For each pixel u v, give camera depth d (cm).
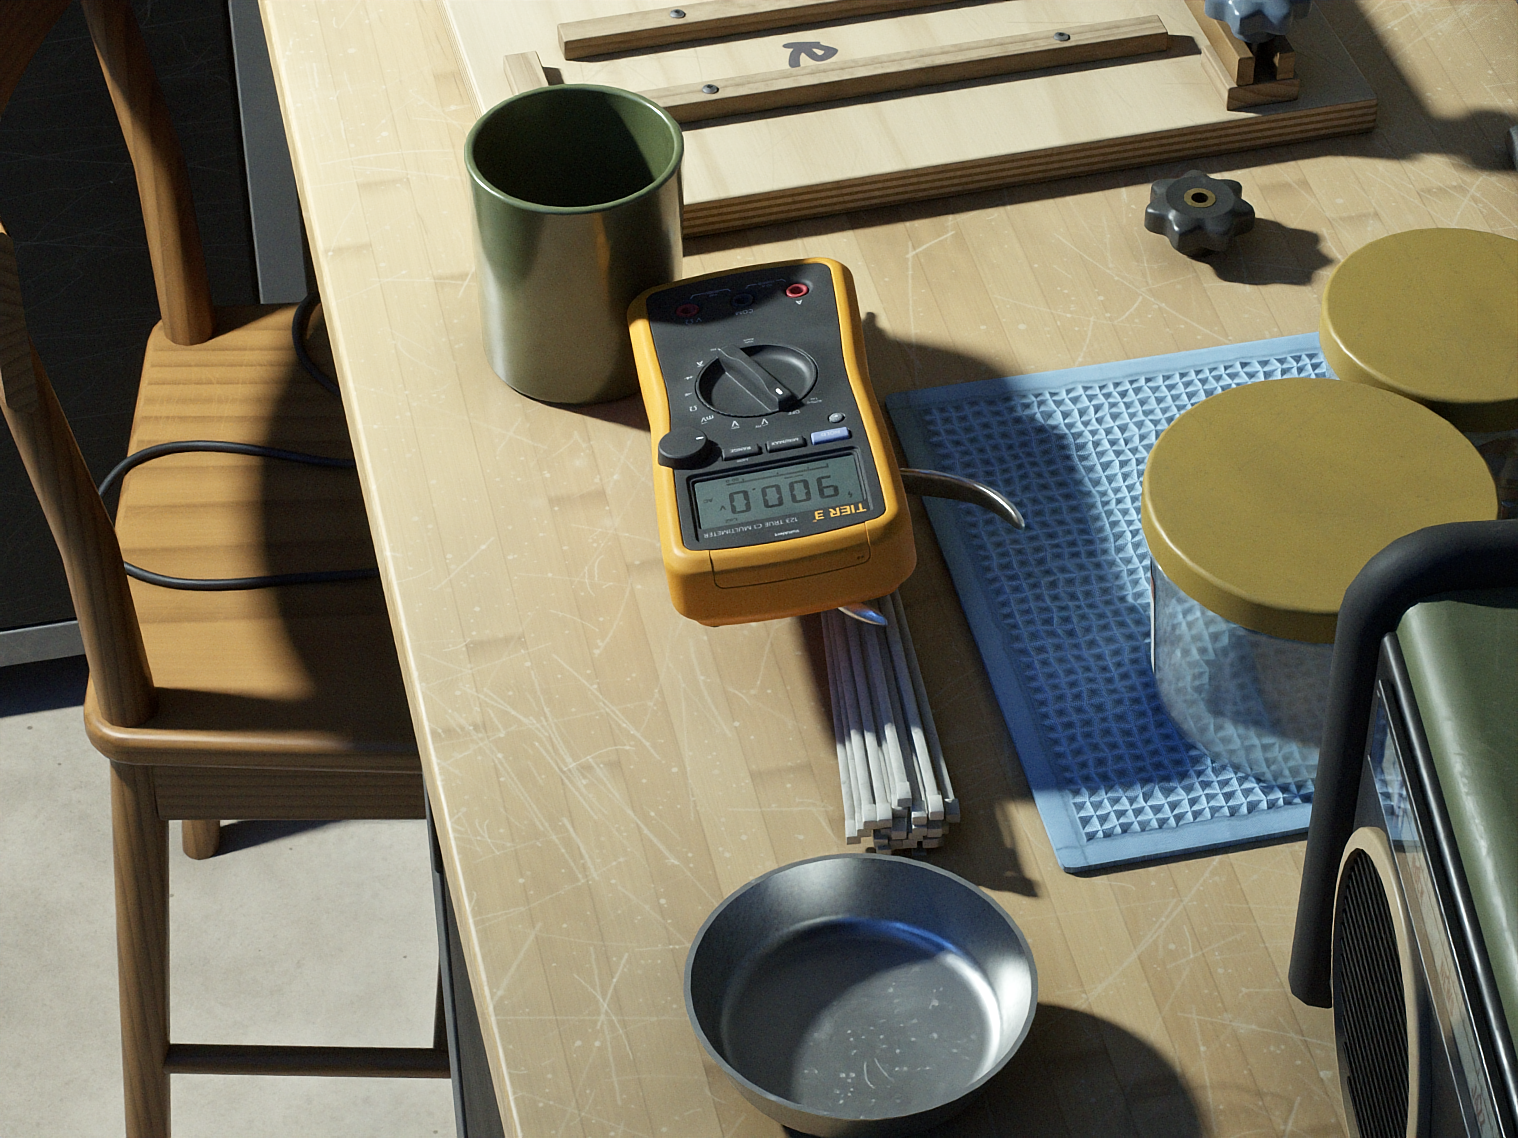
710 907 124.9
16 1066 243.0
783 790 128.9
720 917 119.9
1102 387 144.2
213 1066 220.6
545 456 141.8
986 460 141.1
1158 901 125.0
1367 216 152.6
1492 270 134.8
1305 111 155.2
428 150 156.2
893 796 126.1
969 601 135.3
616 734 130.9
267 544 212.3
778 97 154.7
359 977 248.8
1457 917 100.8
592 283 139.7
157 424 220.1
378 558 141.4
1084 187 154.1
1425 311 133.0
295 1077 242.4
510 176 144.3
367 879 255.3
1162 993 122.0
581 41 157.3
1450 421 130.1
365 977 248.8
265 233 242.6
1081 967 122.8
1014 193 153.8
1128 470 140.6
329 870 255.9
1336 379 130.3
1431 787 104.0
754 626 134.9
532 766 129.8
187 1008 246.7
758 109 154.8
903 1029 119.4
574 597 136.1
